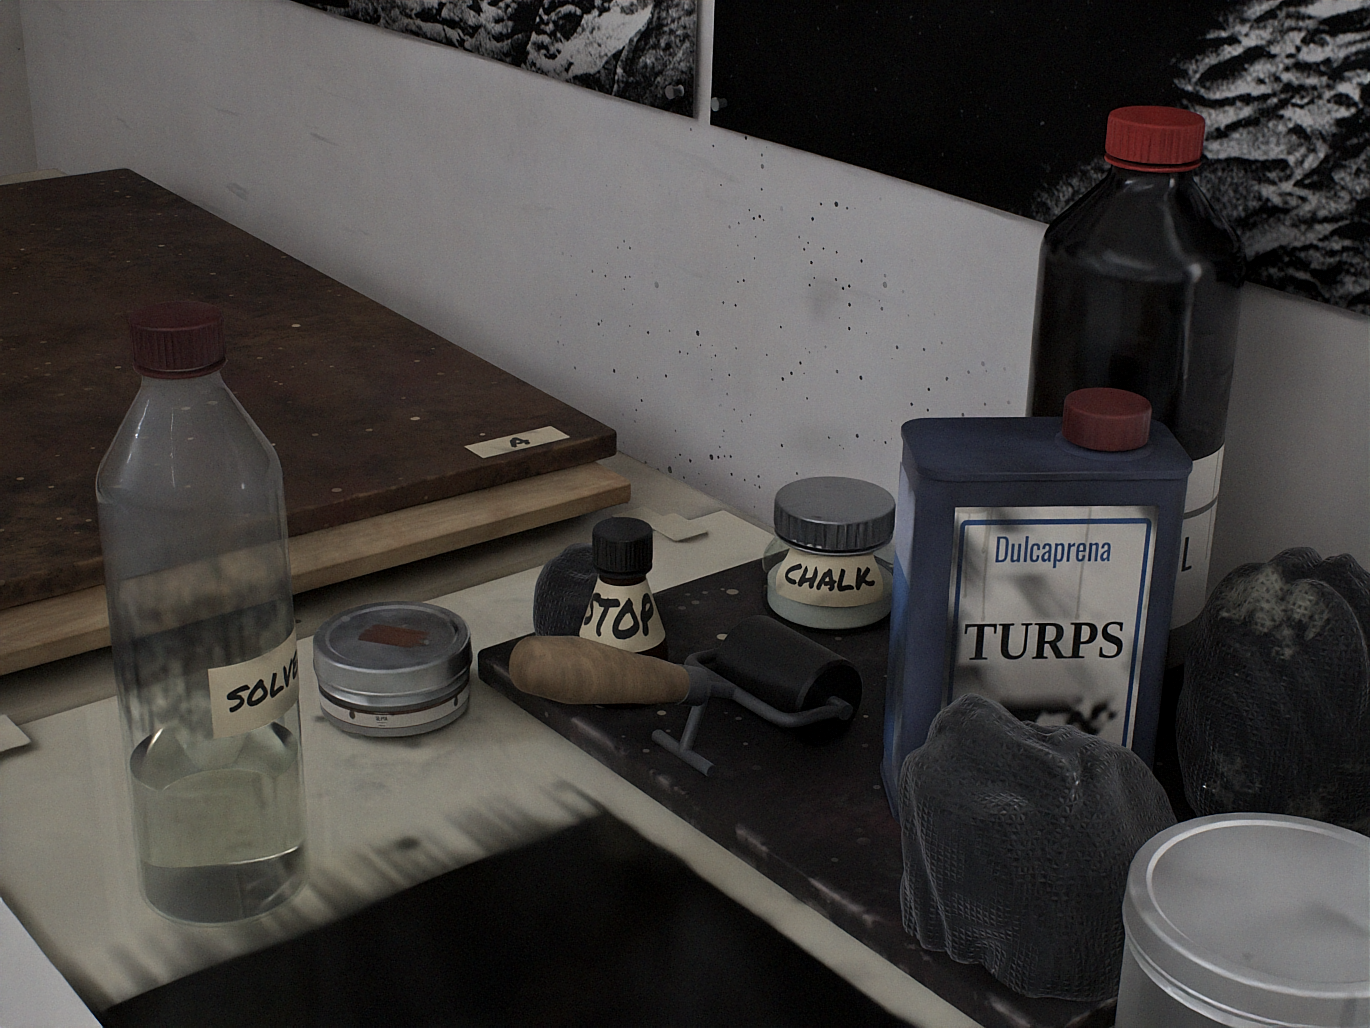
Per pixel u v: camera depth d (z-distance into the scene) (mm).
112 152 1927
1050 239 878
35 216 1648
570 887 851
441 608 1007
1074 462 816
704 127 1221
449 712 973
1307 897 670
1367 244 877
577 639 857
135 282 1490
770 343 1220
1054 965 755
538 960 805
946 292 1093
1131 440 818
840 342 1170
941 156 1063
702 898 845
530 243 1400
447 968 799
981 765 763
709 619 1052
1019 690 845
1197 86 925
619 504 1238
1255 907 664
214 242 1588
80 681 1023
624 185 1298
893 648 877
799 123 1145
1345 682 836
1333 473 925
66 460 1175
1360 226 878
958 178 1056
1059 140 995
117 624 776
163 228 1622
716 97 1184
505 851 876
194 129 1775
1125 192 860
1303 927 654
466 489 1177
